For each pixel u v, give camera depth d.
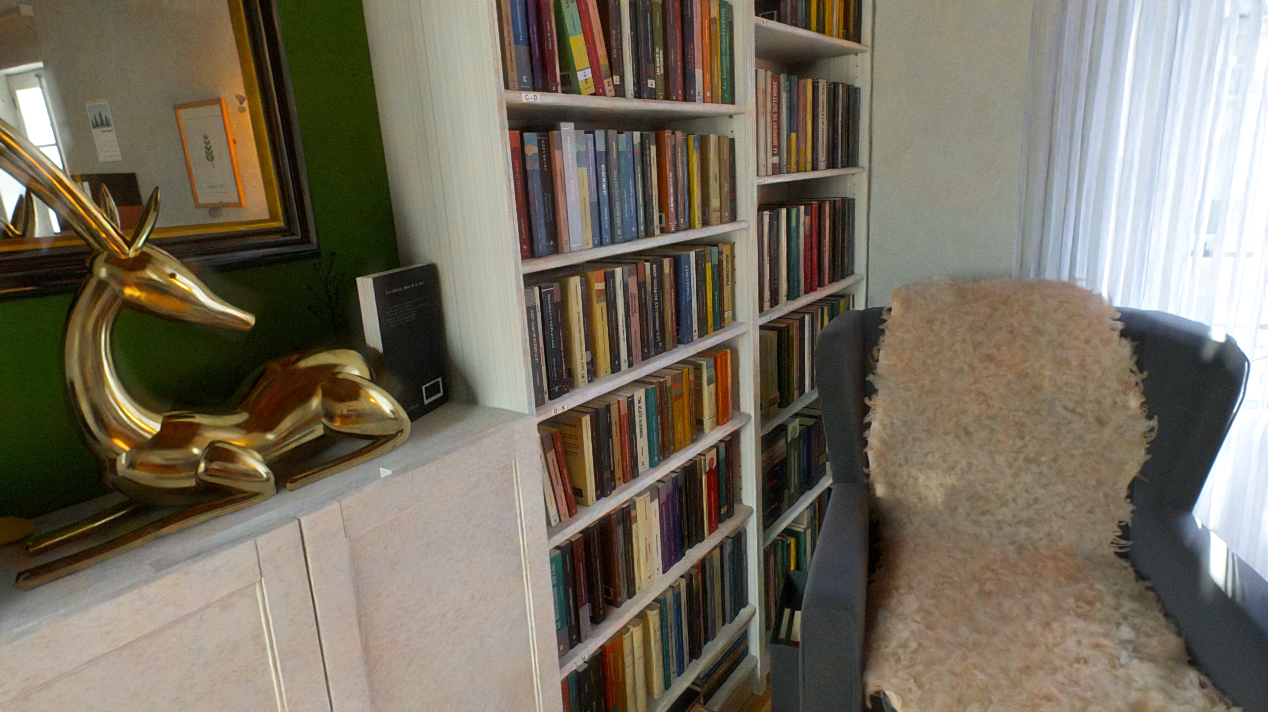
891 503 1.904
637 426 1.506
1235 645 1.305
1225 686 1.336
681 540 1.681
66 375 0.785
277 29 1.050
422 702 1.053
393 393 1.129
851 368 1.835
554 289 1.257
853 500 1.779
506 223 1.119
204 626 0.799
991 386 1.826
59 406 0.924
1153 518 1.678
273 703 0.872
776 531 2.059
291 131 1.079
